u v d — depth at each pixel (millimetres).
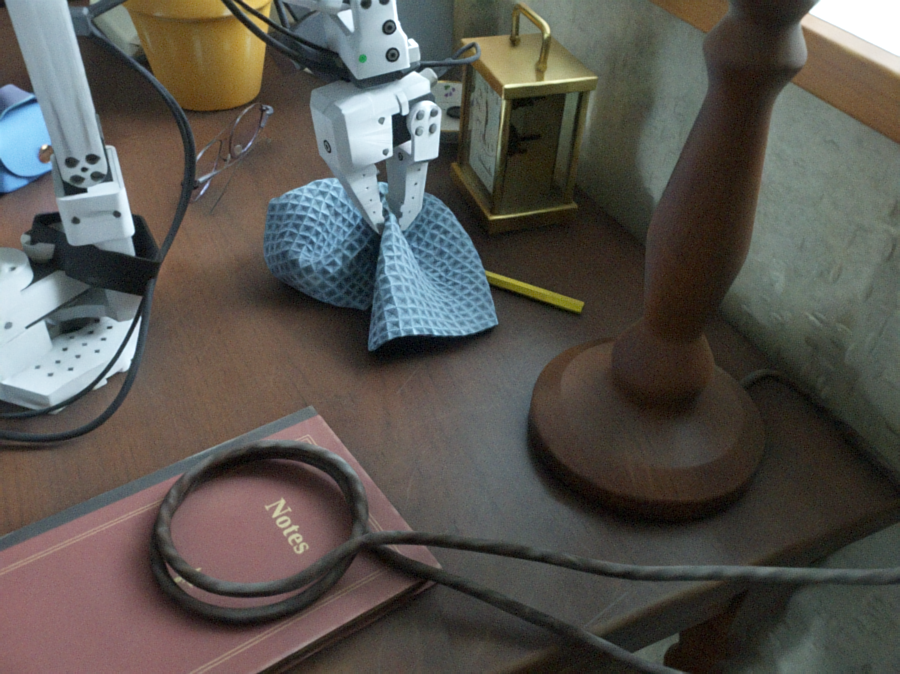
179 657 354
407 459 459
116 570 384
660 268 393
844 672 580
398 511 432
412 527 425
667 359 423
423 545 386
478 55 489
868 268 480
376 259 567
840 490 458
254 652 357
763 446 456
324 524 409
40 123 638
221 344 522
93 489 433
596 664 504
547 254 614
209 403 483
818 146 490
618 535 427
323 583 375
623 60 634
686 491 427
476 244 619
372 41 442
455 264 572
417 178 530
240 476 429
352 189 505
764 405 505
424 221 590
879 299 478
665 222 382
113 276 472
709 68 339
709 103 349
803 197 510
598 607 396
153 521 405
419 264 579
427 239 588
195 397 486
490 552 383
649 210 651
